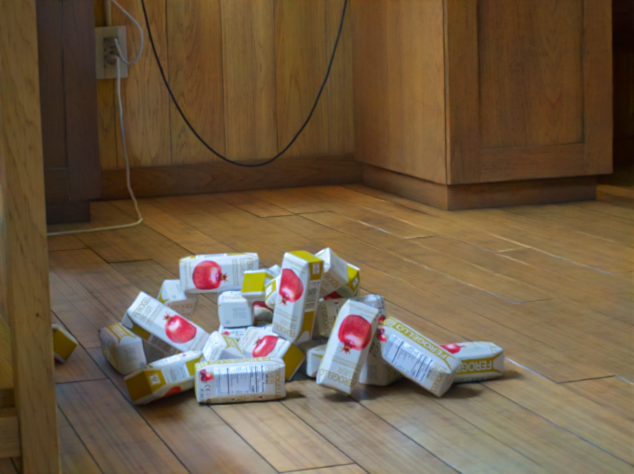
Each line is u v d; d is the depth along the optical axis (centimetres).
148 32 336.1
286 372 187.8
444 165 325.0
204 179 369.9
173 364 179.9
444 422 168.2
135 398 178.2
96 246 296.0
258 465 154.8
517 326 215.0
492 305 229.9
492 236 293.8
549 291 239.2
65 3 316.2
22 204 134.9
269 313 209.5
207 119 369.3
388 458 155.8
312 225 315.2
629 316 218.9
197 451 160.1
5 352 154.6
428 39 327.9
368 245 288.2
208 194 370.1
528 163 328.5
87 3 317.6
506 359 196.1
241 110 371.7
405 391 181.9
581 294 236.0
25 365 136.9
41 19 315.9
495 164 326.0
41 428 138.2
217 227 315.9
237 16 368.1
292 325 186.8
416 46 334.6
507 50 324.2
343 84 379.0
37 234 135.7
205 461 156.6
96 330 220.5
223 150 371.6
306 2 373.1
